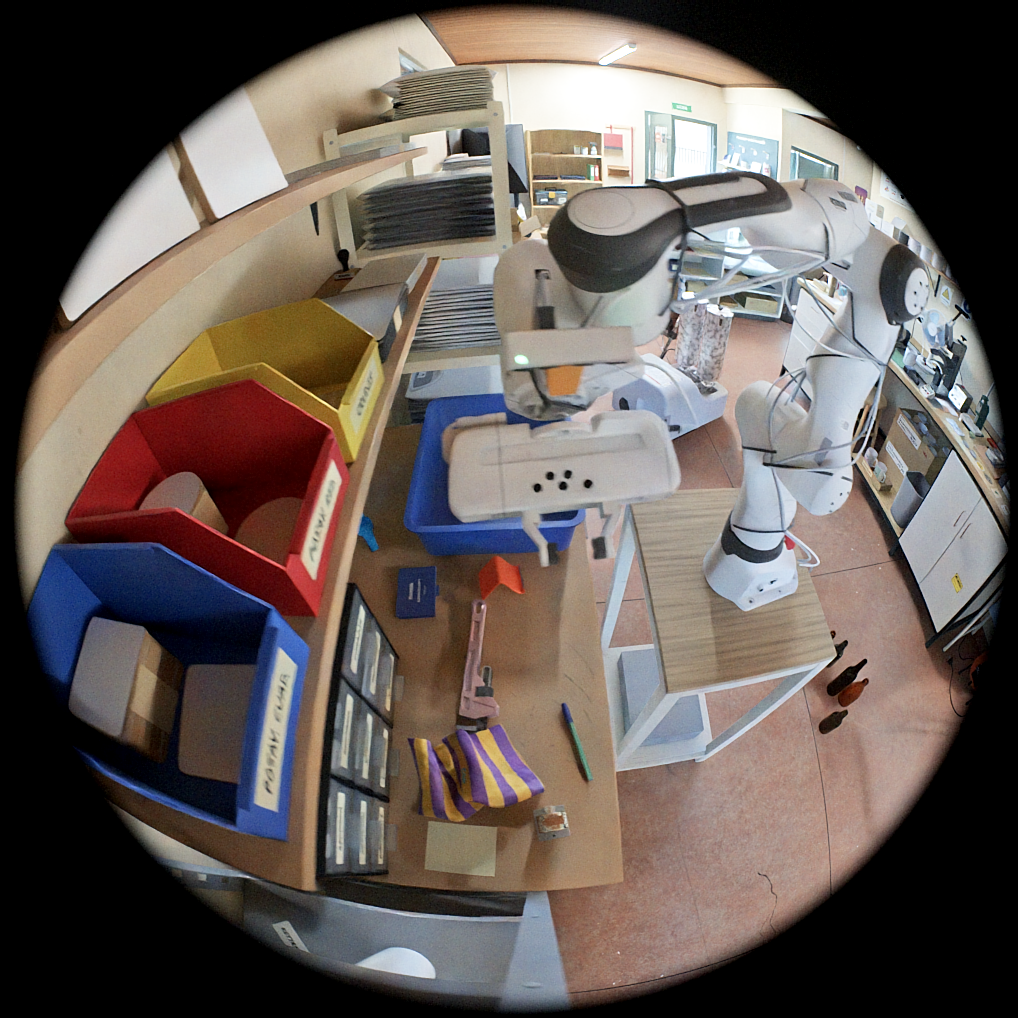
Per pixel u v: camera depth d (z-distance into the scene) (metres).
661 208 0.291
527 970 0.163
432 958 0.302
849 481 0.511
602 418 0.385
